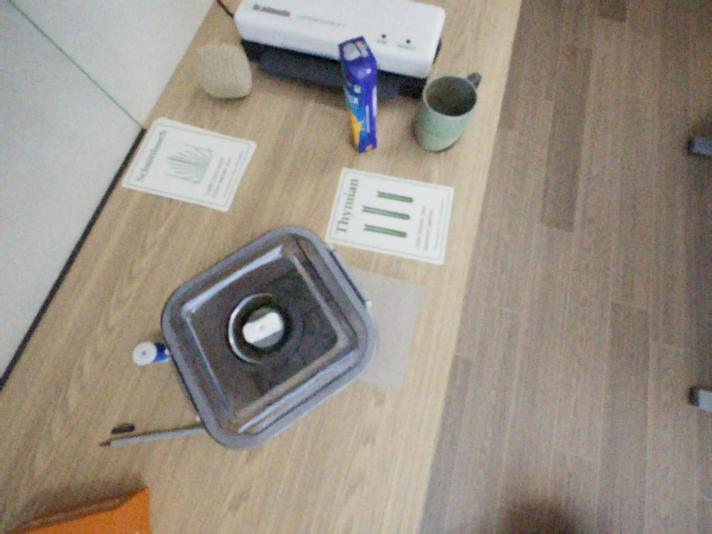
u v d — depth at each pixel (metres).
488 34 0.553
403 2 0.464
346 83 0.366
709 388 1.200
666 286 1.311
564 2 1.764
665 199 1.422
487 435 1.160
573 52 1.663
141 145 0.494
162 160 0.483
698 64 1.635
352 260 0.439
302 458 0.372
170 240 0.449
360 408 0.386
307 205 0.463
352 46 0.331
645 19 1.724
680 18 1.725
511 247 1.363
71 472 0.369
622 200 1.422
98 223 0.457
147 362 0.362
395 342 0.408
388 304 0.422
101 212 0.462
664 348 1.242
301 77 0.487
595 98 1.579
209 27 0.562
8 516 0.357
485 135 0.495
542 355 1.238
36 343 0.410
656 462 1.133
